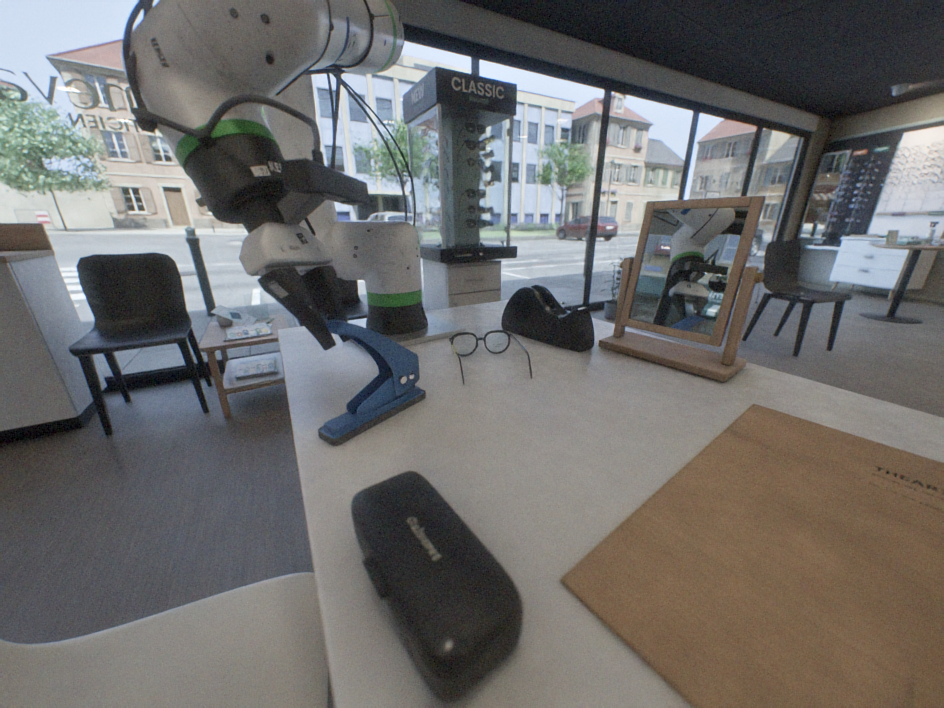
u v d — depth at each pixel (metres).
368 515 0.281
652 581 0.270
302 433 0.469
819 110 5.163
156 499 1.384
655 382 0.613
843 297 2.748
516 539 0.311
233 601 0.556
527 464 0.407
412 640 0.208
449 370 0.666
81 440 1.762
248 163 0.374
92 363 1.723
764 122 4.861
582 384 0.606
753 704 0.202
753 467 0.395
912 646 0.230
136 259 2.022
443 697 0.200
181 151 0.368
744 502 0.346
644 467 0.402
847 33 3.044
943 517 0.329
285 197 0.401
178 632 0.517
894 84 4.203
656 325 0.705
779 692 0.207
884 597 0.259
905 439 0.452
